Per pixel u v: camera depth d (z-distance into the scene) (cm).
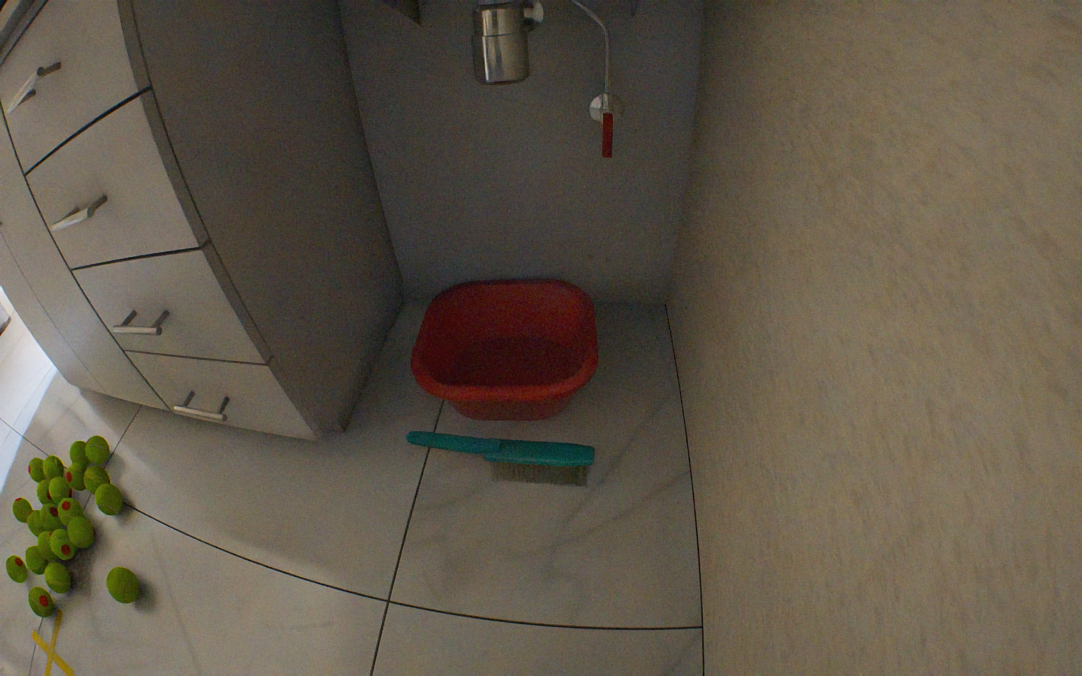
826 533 23.9
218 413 55.5
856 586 18.9
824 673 18.9
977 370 12.3
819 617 21.9
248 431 71.6
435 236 86.0
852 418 22.9
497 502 61.5
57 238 37.2
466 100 65.7
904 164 16.9
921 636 11.9
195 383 57.2
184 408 56.2
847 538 21.2
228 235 41.4
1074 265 6.5
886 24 14.9
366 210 75.1
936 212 14.8
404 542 57.0
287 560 53.8
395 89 64.6
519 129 68.8
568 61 59.6
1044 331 8.3
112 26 18.9
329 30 52.8
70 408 75.0
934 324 15.6
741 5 36.0
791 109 29.9
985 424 11.5
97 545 49.3
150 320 47.3
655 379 77.2
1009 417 10.1
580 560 54.4
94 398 77.9
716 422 52.8
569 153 71.1
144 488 60.5
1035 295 8.8
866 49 17.7
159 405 66.5
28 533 45.6
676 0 50.2
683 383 72.9
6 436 64.8
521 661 44.6
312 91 52.7
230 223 41.4
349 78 62.0
